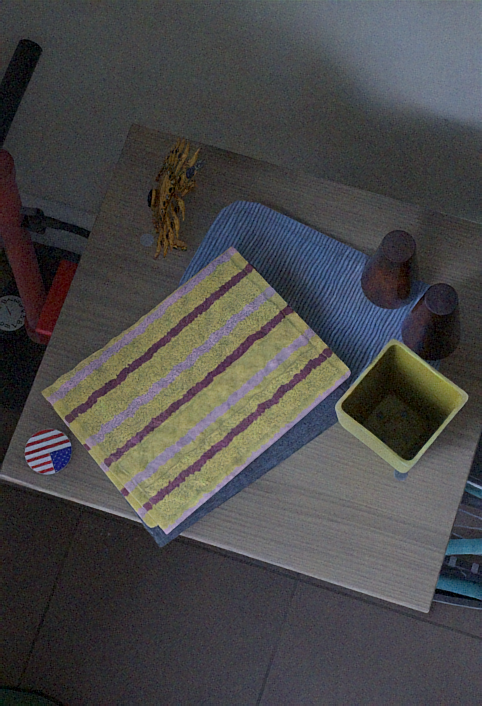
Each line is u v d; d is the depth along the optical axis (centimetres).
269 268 179.7
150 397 174.5
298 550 171.1
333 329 177.8
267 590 246.4
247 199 182.6
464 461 173.6
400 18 176.8
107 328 178.4
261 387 174.6
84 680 242.6
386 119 196.9
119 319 178.7
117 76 208.1
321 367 174.9
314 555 170.9
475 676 243.0
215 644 244.1
